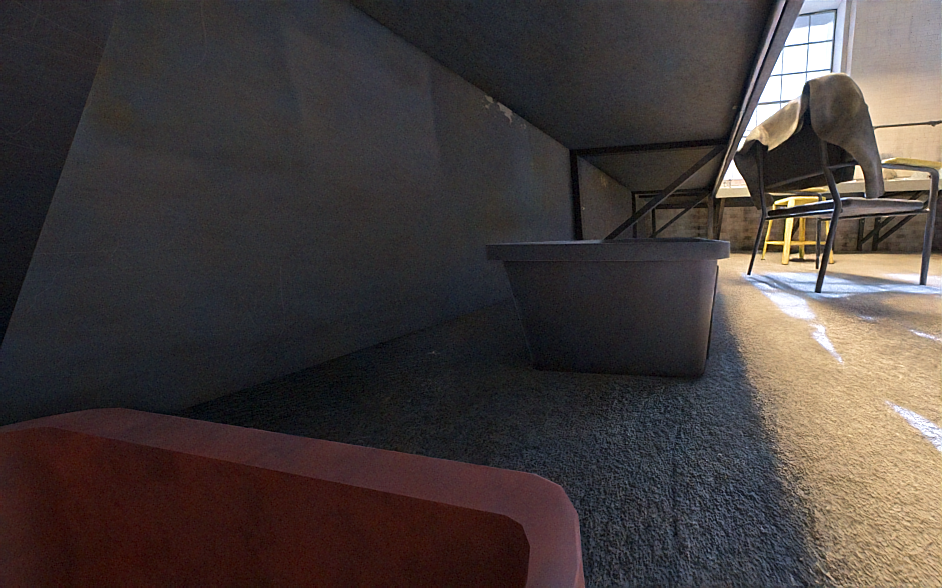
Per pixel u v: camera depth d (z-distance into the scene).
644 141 1.082
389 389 0.332
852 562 0.151
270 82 0.358
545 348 0.358
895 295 0.800
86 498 0.129
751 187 1.188
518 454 0.230
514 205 0.834
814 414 0.276
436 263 0.585
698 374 0.349
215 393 0.317
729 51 0.559
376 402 0.306
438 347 0.459
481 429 0.260
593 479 0.205
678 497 0.190
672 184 1.120
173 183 0.292
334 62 0.421
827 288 0.916
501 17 0.466
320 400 0.311
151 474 0.118
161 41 0.285
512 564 0.085
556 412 0.284
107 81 0.259
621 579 0.145
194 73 0.304
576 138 1.039
